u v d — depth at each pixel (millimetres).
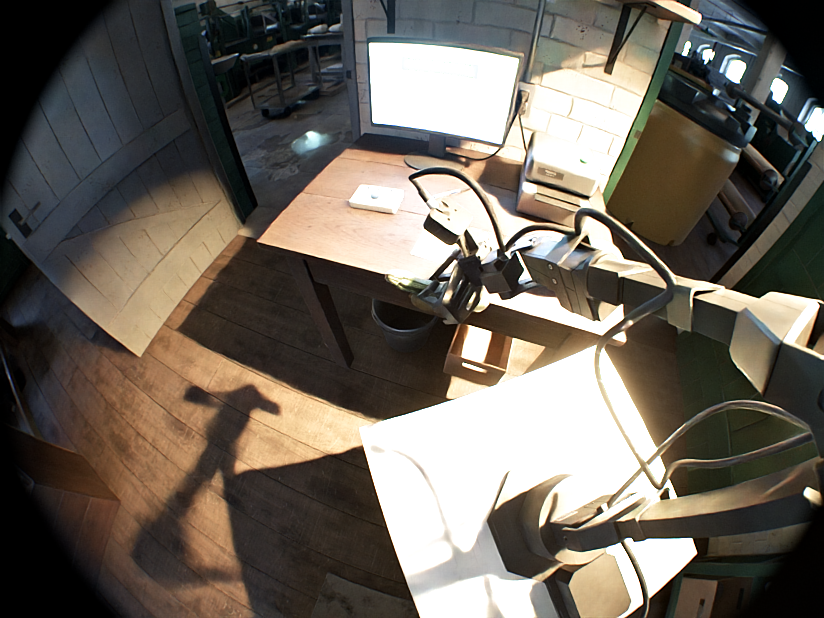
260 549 828
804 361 55
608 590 252
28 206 448
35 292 1383
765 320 82
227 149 1476
